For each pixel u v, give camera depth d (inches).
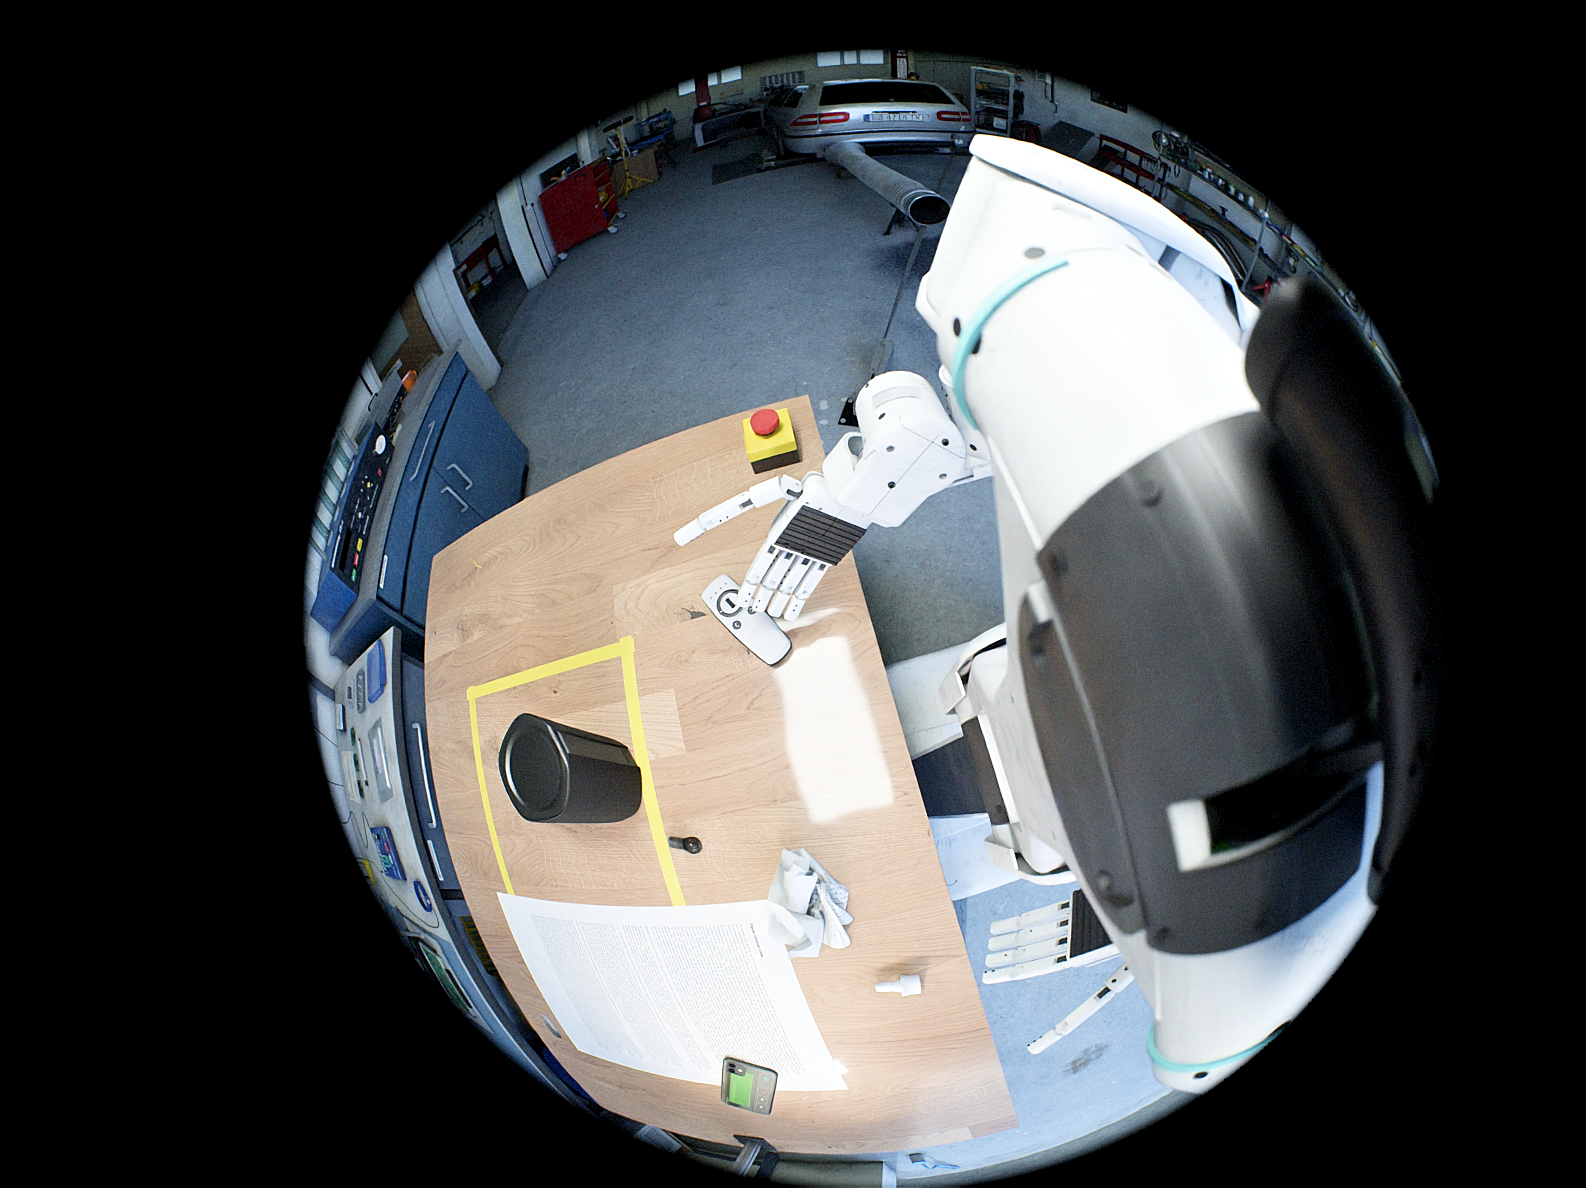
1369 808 2.01
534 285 96.40
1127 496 3.71
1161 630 3.55
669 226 98.09
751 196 101.65
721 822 22.57
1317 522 2.70
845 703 24.37
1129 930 3.91
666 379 72.36
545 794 16.18
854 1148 13.92
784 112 85.65
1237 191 54.15
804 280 80.30
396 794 19.10
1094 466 4.11
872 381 16.97
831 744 23.77
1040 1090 36.70
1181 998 3.02
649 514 27.89
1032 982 44.56
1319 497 2.18
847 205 94.29
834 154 96.61
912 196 66.94
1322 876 2.02
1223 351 3.46
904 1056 18.00
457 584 27.04
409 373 30.67
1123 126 76.00
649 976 19.39
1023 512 5.39
